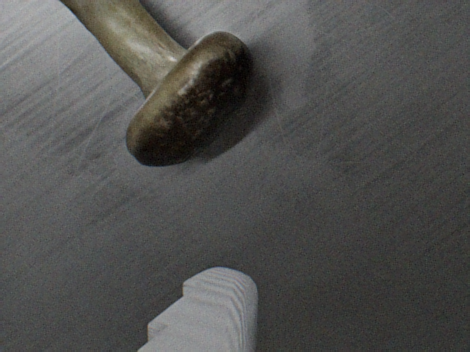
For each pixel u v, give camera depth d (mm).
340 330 234
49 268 224
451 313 236
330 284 232
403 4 224
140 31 202
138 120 192
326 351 234
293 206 228
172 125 191
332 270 231
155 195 224
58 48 217
